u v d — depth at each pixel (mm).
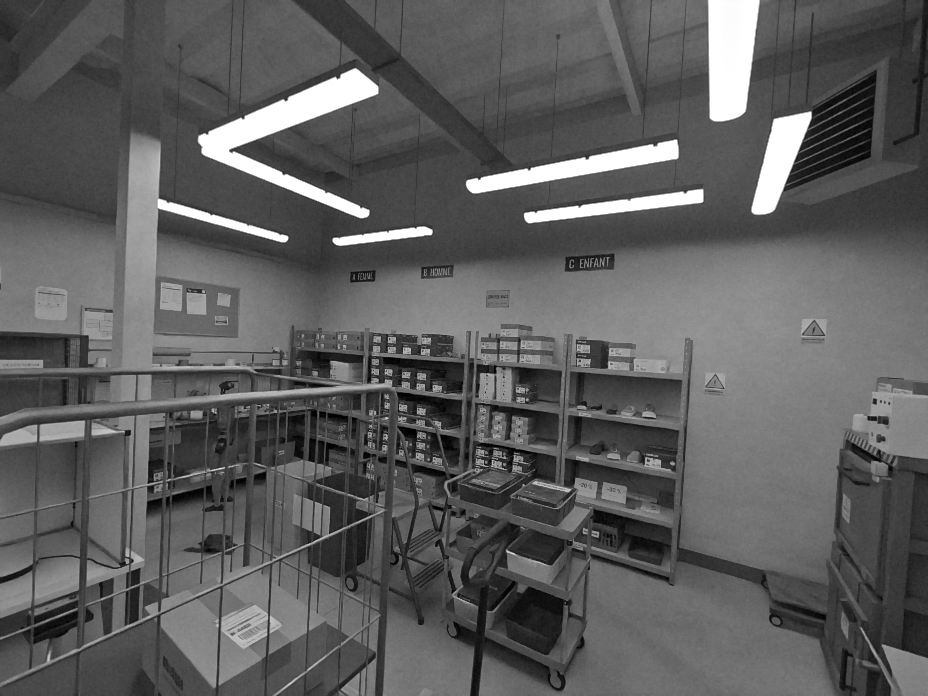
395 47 3512
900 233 2968
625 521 3927
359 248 5830
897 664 1137
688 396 3656
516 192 4562
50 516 2038
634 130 3923
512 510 2354
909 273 2941
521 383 4077
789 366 3291
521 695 2156
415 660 2355
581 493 3811
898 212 2974
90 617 1375
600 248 4077
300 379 1351
